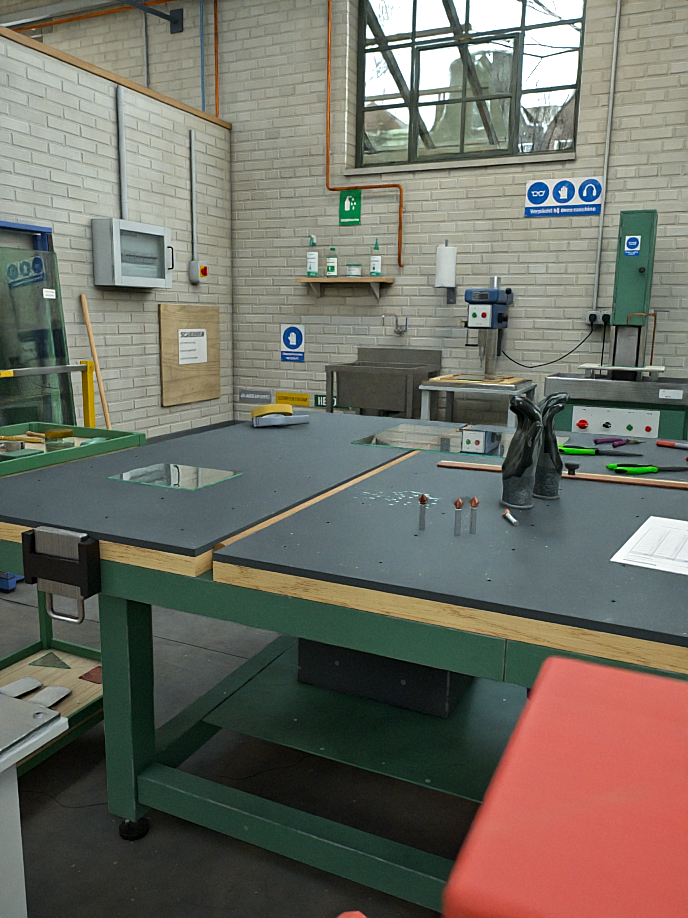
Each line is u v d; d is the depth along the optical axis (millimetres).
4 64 3343
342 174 4677
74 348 3889
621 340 3878
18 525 1253
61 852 1662
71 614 2962
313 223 4815
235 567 1073
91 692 2044
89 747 2063
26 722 723
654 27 3823
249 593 1070
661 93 3858
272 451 1888
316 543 1138
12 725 717
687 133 3839
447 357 4582
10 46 3364
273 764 1998
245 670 2142
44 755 1796
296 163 4795
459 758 1732
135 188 4190
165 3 4995
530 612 895
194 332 4773
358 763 1706
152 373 4470
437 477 1616
